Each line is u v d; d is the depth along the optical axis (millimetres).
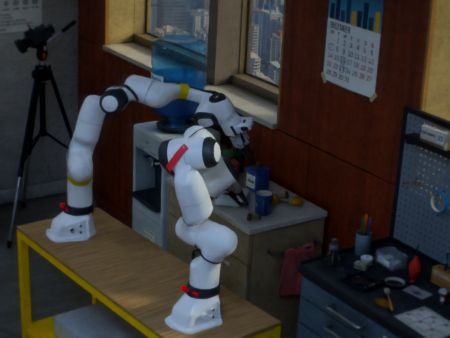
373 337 3210
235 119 3904
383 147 3796
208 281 3434
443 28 3512
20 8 5765
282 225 3992
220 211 4067
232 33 4908
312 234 4124
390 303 3230
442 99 3630
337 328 3374
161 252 4042
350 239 4060
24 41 5316
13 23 5767
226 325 3478
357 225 4007
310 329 3525
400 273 3472
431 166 3505
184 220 3351
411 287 3365
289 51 4220
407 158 3609
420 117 3507
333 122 4039
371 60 3773
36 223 4257
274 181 4469
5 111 5931
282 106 4327
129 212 5806
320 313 3447
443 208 3441
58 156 6251
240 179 4439
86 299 4955
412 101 3615
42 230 4189
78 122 4001
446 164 3437
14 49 5834
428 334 3043
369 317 3230
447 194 3455
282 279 4003
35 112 5648
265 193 4077
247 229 3907
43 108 5514
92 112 3968
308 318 3515
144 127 4657
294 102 4247
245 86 4896
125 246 4080
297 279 4053
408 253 3641
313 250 4056
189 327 3421
